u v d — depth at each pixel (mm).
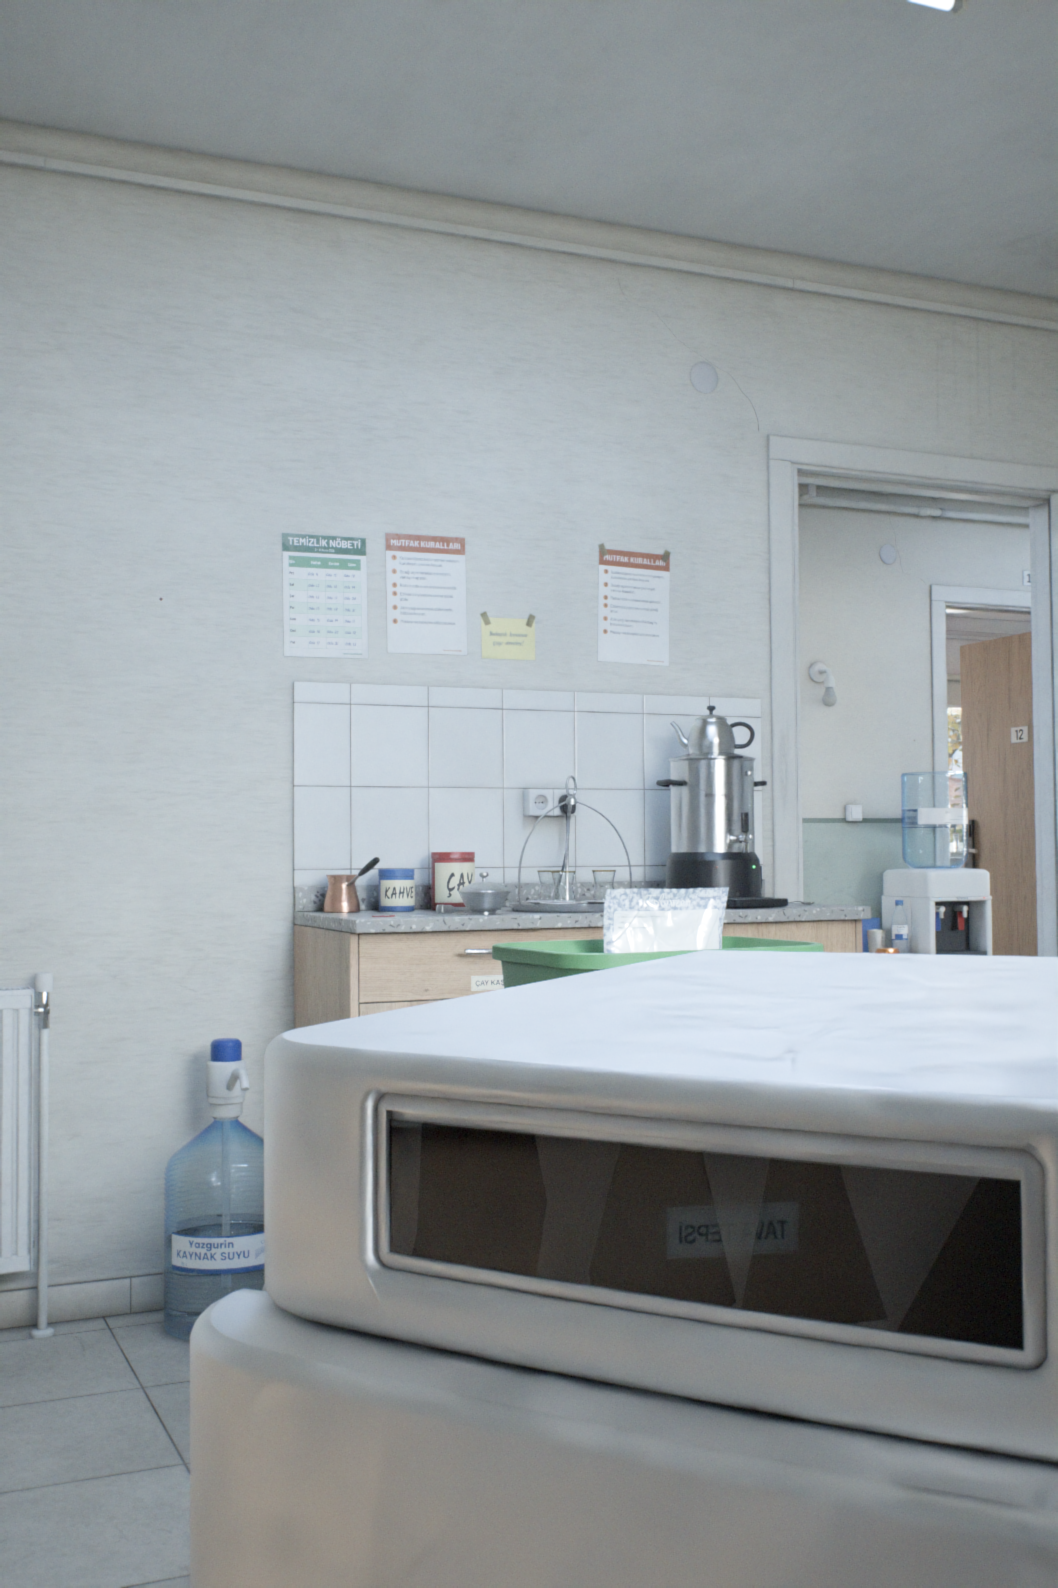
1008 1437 400
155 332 3678
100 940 3574
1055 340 4764
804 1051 501
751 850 3908
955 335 4613
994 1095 410
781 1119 432
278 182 3811
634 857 4115
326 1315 515
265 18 3134
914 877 6348
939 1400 409
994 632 11484
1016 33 3212
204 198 3736
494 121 3582
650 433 4193
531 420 4055
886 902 6518
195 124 3586
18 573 3534
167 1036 3625
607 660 4114
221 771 3699
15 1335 3408
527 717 4008
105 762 3594
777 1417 434
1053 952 4743
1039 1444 397
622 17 3140
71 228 3610
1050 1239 398
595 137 3666
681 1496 410
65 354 3594
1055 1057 483
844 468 4436
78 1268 3527
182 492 3688
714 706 3968
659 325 4217
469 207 4009
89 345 3616
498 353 4026
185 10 3102
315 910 3756
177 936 3643
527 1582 433
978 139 3691
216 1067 3461
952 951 6332
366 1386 468
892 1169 422
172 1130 3621
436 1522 450
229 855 3699
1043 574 4798
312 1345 501
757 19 3151
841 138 3680
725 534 4274
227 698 3712
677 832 3915
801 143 3705
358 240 3887
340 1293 511
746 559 4297
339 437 3847
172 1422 2879
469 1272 487
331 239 3859
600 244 4156
